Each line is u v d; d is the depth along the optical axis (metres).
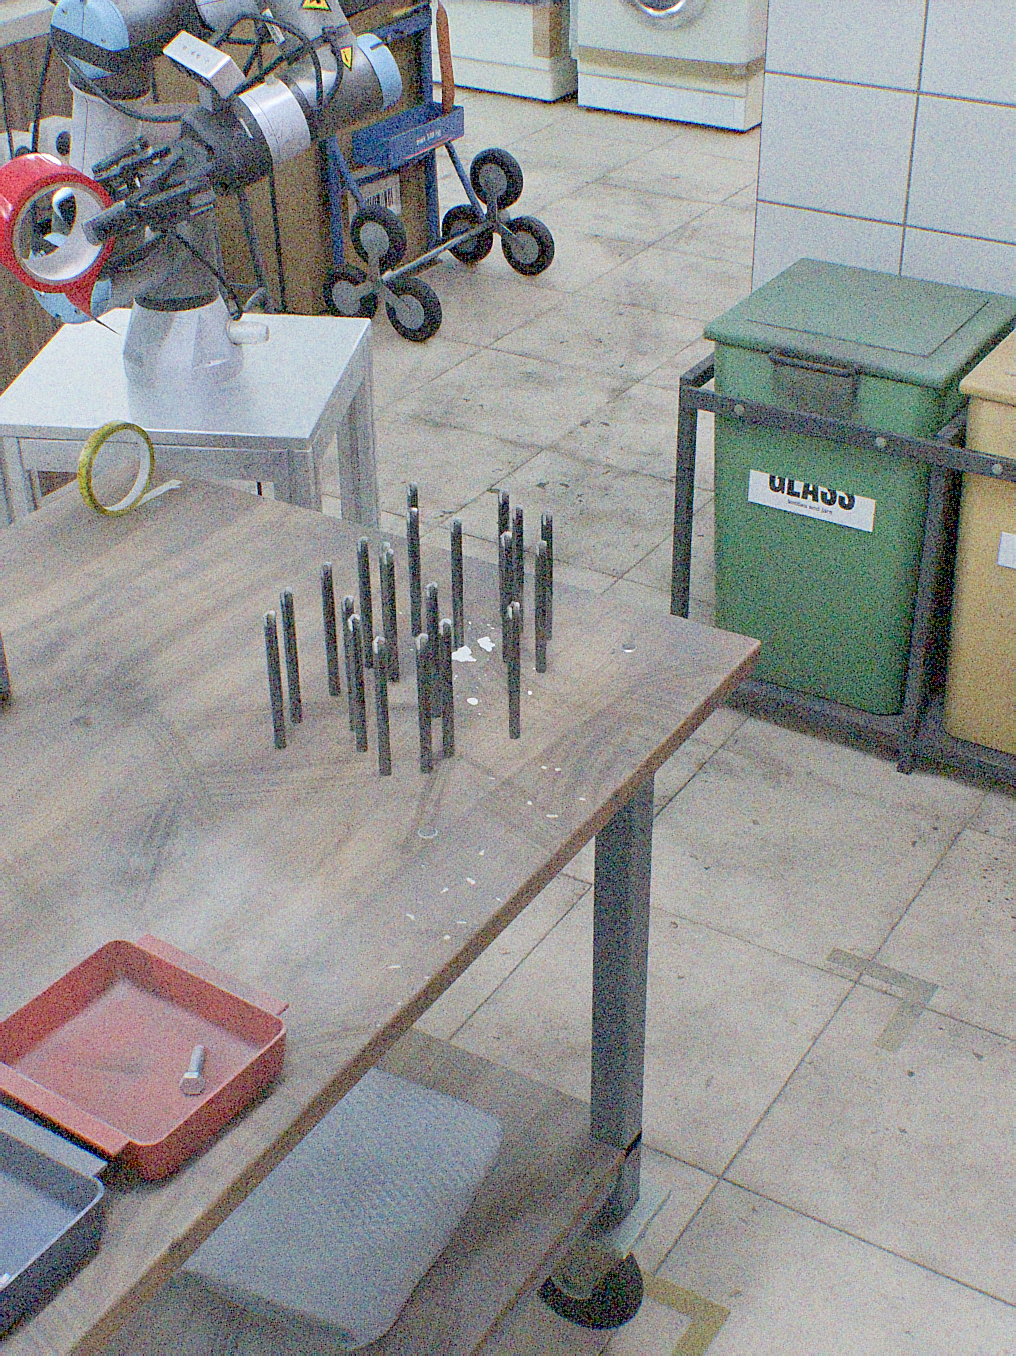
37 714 1.499
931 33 2.762
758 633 2.966
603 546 3.550
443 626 1.380
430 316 4.351
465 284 4.740
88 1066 1.155
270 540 1.745
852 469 2.728
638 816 1.644
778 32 2.886
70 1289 1.016
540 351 4.364
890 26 2.790
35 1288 0.998
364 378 2.153
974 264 2.889
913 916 2.618
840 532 2.792
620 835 1.654
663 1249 2.126
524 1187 1.811
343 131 4.452
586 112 6.053
